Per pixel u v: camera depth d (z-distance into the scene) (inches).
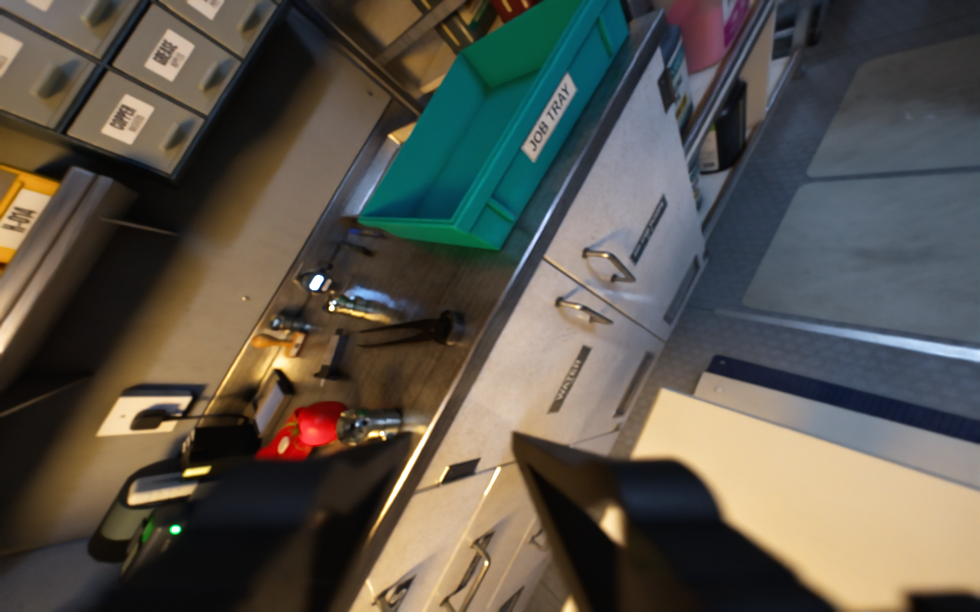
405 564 13.69
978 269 25.44
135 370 18.90
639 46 12.11
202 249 19.13
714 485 6.00
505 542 21.32
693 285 34.56
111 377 18.29
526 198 12.36
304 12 19.06
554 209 11.72
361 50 20.65
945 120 30.07
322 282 19.82
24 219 10.36
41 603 16.31
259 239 20.93
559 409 19.84
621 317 22.01
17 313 10.55
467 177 16.04
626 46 12.55
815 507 5.14
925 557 4.38
